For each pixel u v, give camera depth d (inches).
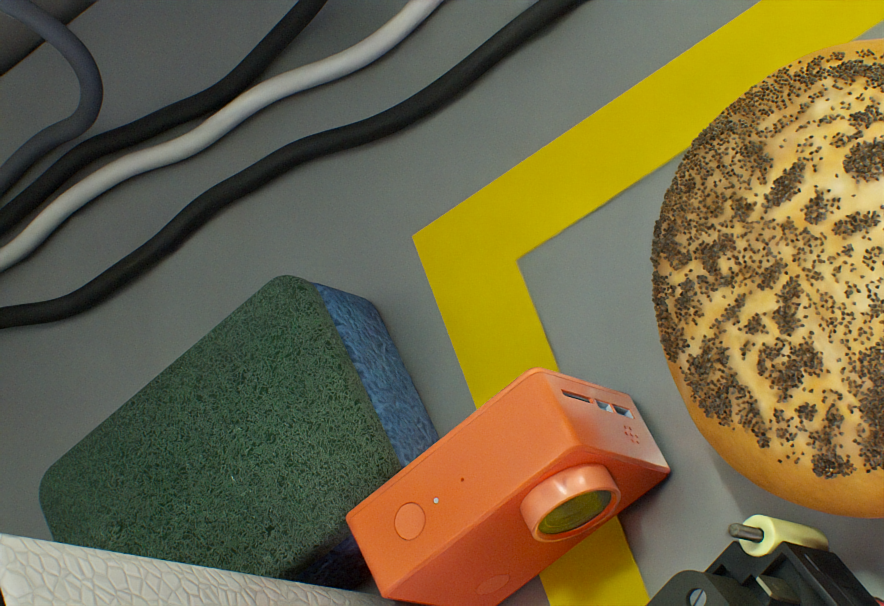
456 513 21.62
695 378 20.51
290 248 25.48
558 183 23.69
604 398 22.16
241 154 26.11
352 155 25.25
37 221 27.33
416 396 24.01
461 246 24.20
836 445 19.66
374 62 25.32
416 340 24.33
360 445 22.87
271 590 21.29
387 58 25.23
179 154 26.37
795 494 20.29
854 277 19.45
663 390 22.62
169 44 27.03
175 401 24.27
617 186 23.30
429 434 23.71
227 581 20.87
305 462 23.20
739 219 20.14
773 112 20.34
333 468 23.00
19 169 27.76
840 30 22.25
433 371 24.14
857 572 21.17
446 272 24.24
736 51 22.83
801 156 19.93
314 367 23.36
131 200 26.90
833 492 19.99
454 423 23.88
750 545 20.14
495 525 21.69
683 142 22.97
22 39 29.31
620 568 22.48
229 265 25.91
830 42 22.29
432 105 24.58
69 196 27.12
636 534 22.49
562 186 23.65
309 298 23.62
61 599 19.00
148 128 26.67
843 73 20.18
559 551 22.70
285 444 23.38
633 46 23.54
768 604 20.13
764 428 20.00
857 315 19.41
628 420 22.26
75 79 27.76
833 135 19.83
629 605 22.35
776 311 19.74
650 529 22.42
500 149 24.20
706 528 22.09
